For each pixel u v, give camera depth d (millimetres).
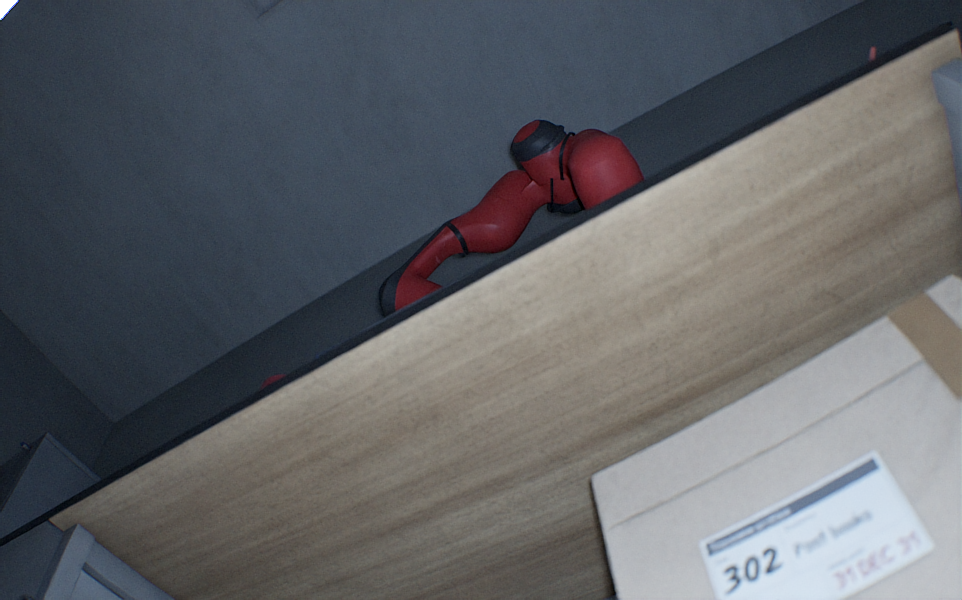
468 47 2410
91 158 2532
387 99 2504
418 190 2722
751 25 2387
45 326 2976
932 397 484
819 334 760
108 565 912
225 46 2339
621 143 989
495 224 1306
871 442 496
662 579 529
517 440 824
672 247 685
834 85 603
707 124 2229
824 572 443
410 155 2637
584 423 815
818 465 514
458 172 2688
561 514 909
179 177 2617
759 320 743
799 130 617
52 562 837
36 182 2562
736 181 646
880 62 587
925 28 1912
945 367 490
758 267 703
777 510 507
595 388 784
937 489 429
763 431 572
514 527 919
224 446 809
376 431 804
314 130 2553
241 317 3013
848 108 604
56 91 2355
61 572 818
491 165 2679
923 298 553
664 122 2421
